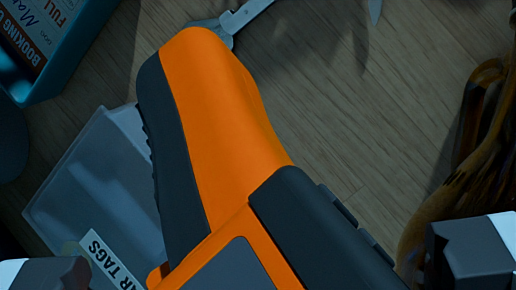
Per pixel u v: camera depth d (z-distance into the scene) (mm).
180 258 109
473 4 270
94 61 370
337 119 316
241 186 111
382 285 75
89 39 353
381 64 297
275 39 316
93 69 372
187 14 332
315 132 323
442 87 288
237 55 328
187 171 125
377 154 313
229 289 92
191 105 144
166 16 338
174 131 141
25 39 374
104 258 368
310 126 323
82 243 372
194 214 114
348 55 302
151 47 349
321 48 307
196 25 327
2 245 454
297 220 91
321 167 328
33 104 367
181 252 110
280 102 326
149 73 166
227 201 111
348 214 100
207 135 130
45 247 445
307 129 325
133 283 365
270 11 312
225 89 144
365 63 300
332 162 325
